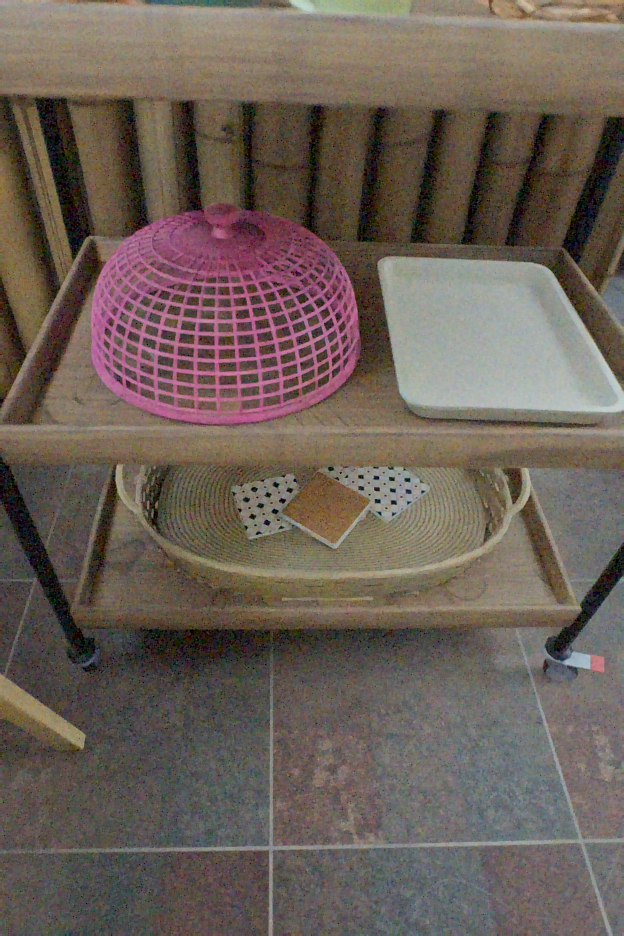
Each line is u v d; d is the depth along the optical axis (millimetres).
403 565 828
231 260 588
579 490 1202
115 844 744
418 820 775
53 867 724
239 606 772
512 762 830
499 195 854
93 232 911
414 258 802
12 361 1045
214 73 344
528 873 737
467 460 577
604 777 819
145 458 566
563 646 851
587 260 928
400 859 743
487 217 879
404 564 829
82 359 668
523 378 665
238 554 832
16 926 683
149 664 914
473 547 854
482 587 843
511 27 332
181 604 808
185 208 867
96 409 609
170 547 780
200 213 660
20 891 706
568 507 1169
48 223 874
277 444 557
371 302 775
